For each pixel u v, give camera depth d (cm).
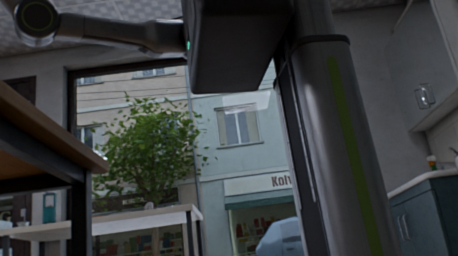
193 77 97.6
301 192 86.1
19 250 278.7
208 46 84.3
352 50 318.0
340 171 73.4
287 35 89.8
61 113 310.6
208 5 74.1
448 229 189.5
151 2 290.0
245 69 95.9
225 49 86.2
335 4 320.4
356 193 72.3
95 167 106.8
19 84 320.4
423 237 211.3
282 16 77.6
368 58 315.2
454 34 222.6
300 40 82.8
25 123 74.7
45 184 105.5
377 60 314.3
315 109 78.1
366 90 306.6
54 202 270.0
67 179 99.1
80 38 105.9
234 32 80.6
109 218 230.5
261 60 92.8
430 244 203.9
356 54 316.8
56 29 100.7
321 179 75.2
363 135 76.5
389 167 286.9
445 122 262.6
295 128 86.9
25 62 326.4
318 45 82.0
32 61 326.4
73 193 103.9
